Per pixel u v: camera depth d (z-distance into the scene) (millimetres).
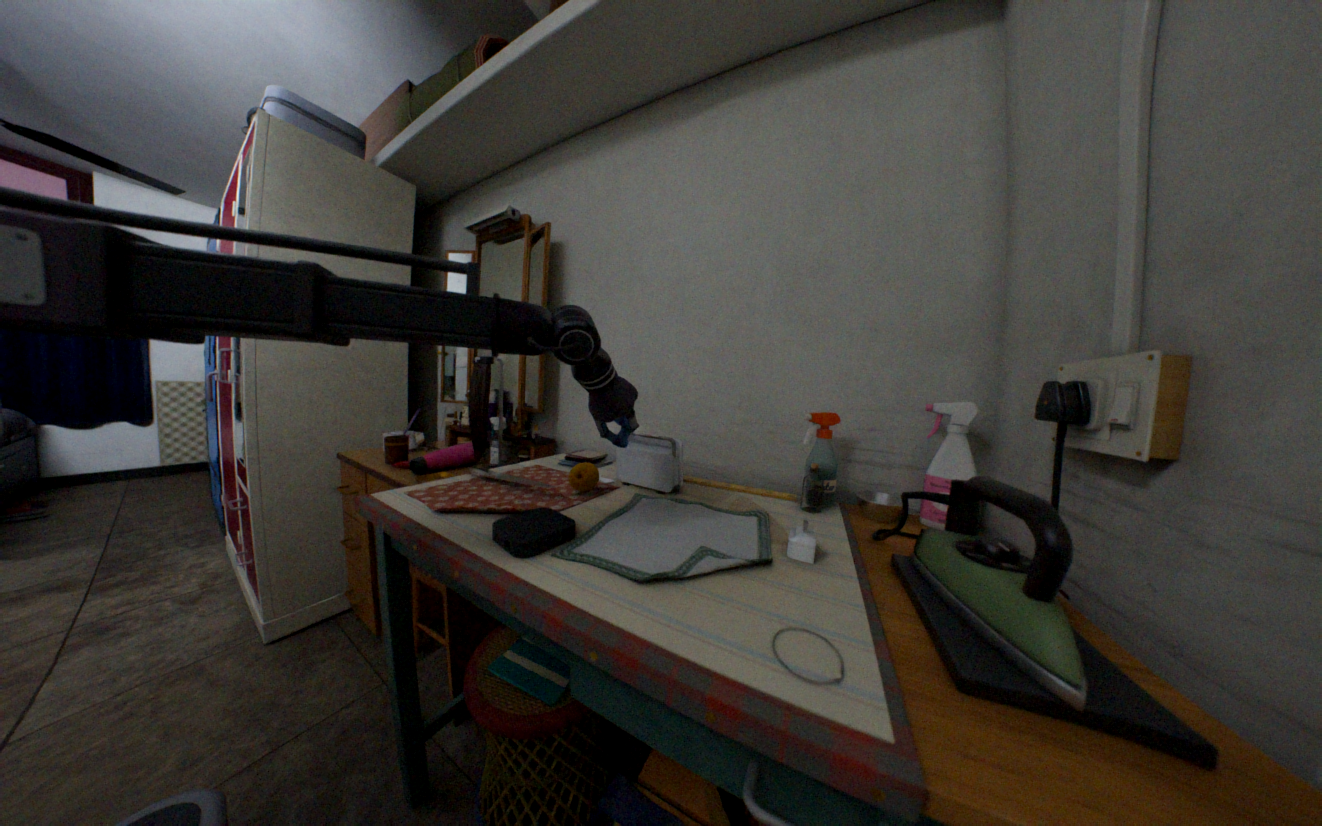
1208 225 229
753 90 765
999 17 523
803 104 711
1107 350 330
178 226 241
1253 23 214
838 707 207
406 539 439
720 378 837
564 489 663
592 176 1023
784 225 747
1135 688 198
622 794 527
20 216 184
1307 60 192
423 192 1392
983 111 551
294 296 267
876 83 636
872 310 667
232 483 1193
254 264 250
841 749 180
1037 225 460
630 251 960
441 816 600
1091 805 145
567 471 811
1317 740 169
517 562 378
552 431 1141
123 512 1690
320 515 1098
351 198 1101
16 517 1528
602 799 517
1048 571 227
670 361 906
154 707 714
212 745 654
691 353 874
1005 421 534
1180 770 161
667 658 252
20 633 885
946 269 600
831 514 594
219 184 2156
